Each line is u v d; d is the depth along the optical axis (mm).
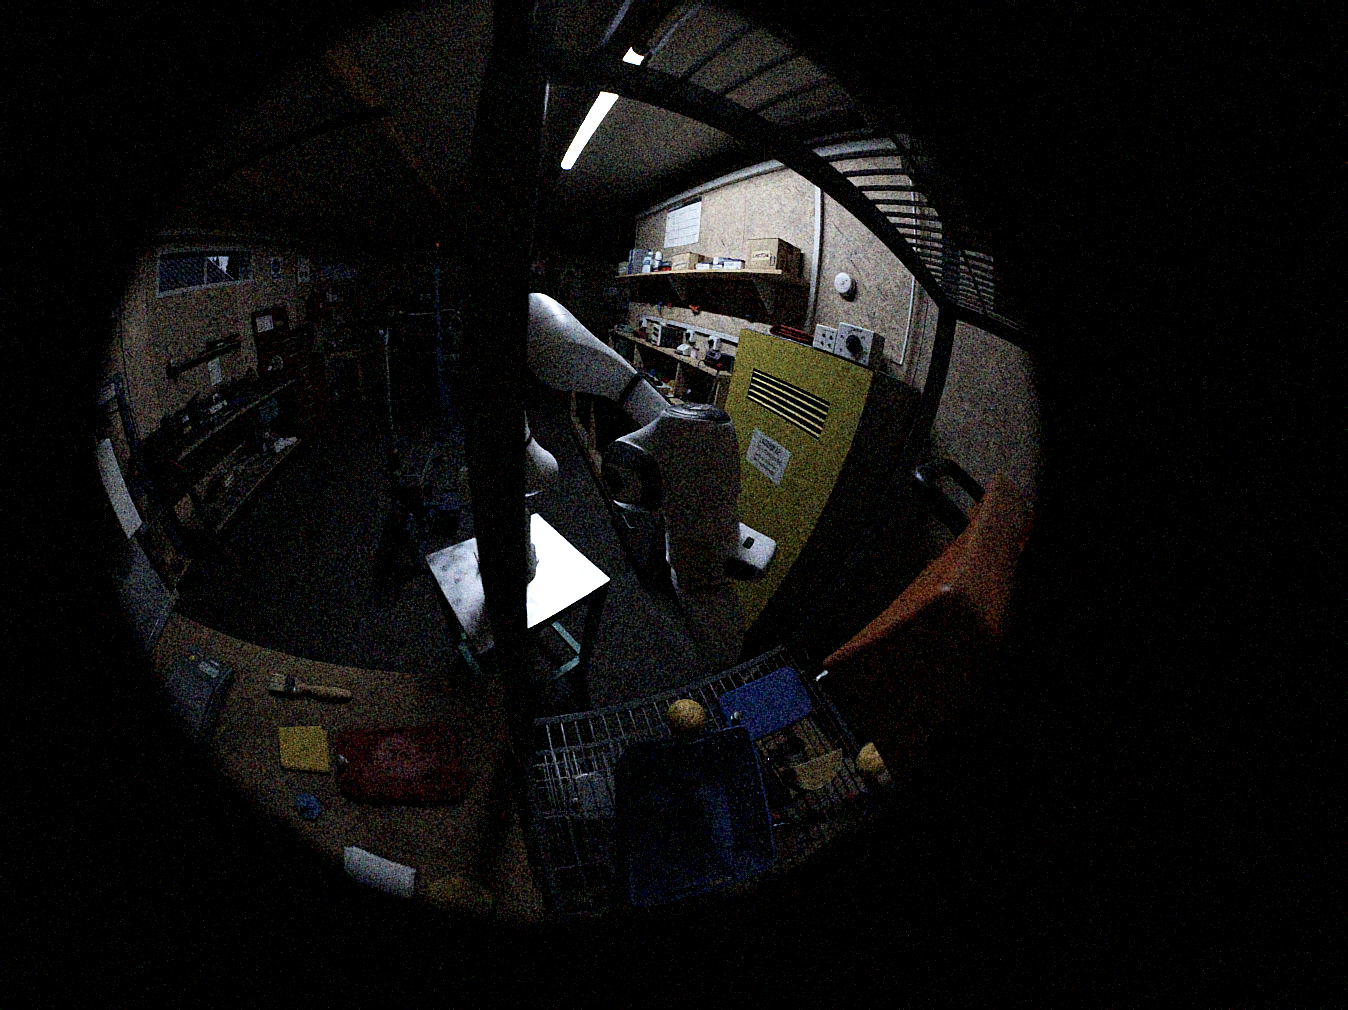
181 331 1044
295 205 1781
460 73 716
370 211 2754
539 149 94
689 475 295
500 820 228
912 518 682
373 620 1327
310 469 2491
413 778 254
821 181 122
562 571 931
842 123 526
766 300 1324
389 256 5132
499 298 123
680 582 360
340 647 1127
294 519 1856
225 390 1716
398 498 1441
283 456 2215
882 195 533
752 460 1074
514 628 227
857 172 100
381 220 3258
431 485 1734
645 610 1591
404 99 830
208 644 284
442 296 5713
